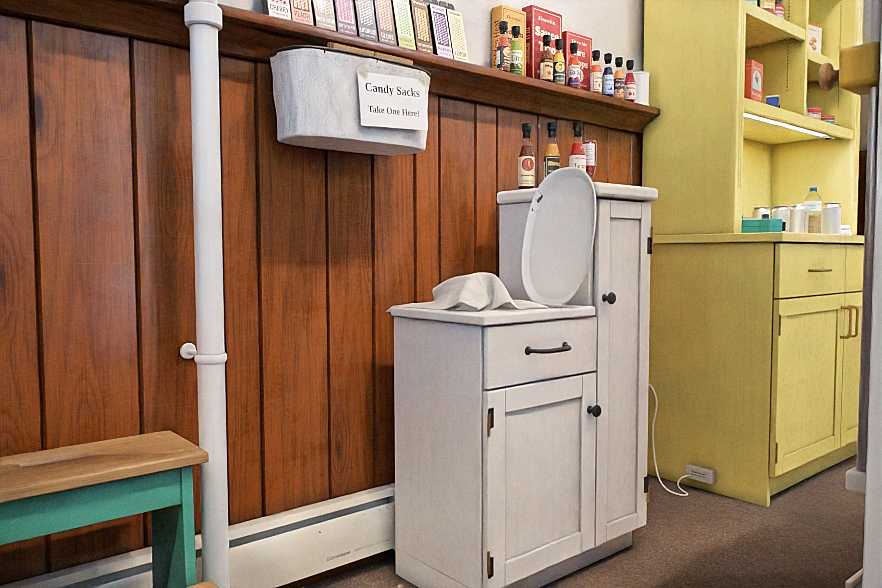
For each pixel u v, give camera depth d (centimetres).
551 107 221.5
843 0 296.7
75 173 136.8
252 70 159.5
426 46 187.0
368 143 161.6
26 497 105.3
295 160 167.4
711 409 240.4
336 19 169.4
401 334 173.8
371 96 156.3
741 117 231.9
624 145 252.4
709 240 236.9
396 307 173.4
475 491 154.7
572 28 234.4
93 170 138.9
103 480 112.2
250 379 162.4
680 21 243.6
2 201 129.2
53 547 137.2
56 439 136.7
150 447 126.1
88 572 137.5
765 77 274.1
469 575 157.4
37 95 132.1
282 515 166.2
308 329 171.7
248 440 162.7
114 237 142.0
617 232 179.6
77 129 136.7
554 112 223.7
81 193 137.7
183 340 151.9
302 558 165.1
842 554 190.8
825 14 302.4
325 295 174.4
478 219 207.2
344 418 179.8
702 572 180.3
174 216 149.5
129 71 142.7
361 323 182.0
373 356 185.6
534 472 162.9
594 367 174.9
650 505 228.7
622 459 185.4
